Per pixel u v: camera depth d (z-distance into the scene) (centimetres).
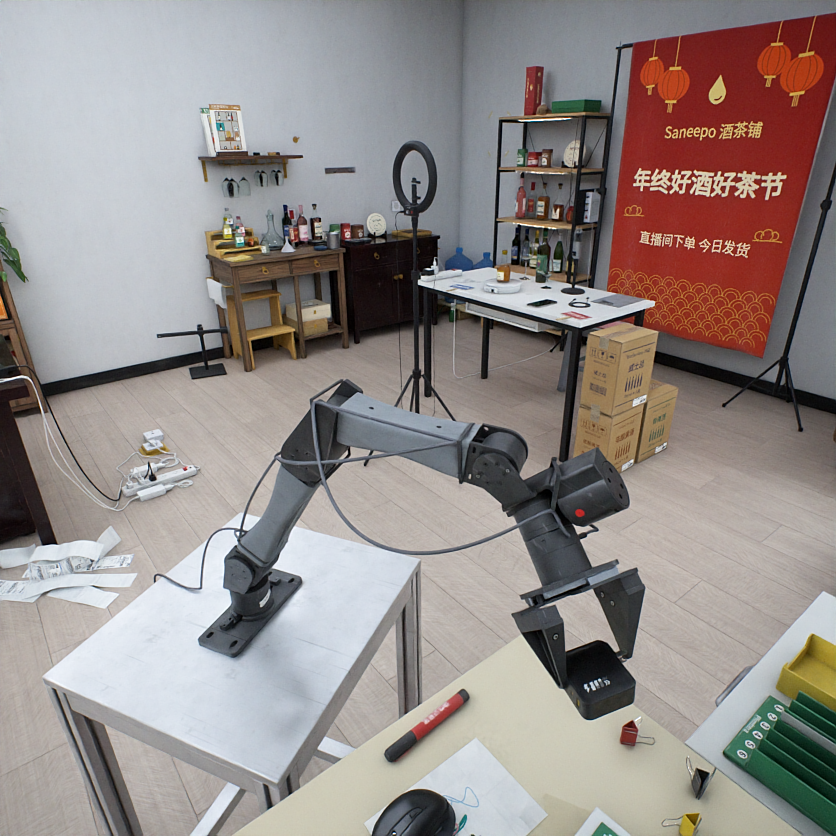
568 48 417.3
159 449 308.3
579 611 203.2
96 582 217.8
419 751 76.4
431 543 238.6
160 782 150.1
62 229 359.7
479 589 213.7
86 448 317.7
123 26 345.2
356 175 470.3
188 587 102.5
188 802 145.4
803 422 337.1
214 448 315.6
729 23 334.9
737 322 350.1
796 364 356.3
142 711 80.7
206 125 387.5
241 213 423.8
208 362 441.3
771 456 301.3
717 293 352.4
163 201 389.4
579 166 399.2
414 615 111.6
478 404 365.1
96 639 92.6
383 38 446.4
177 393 386.5
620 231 392.5
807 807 73.7
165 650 90.5
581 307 284.0
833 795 73.1
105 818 100.4
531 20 434.5
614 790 71.6
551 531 66.6
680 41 331.0
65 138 345.7
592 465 62.9
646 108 356.3
